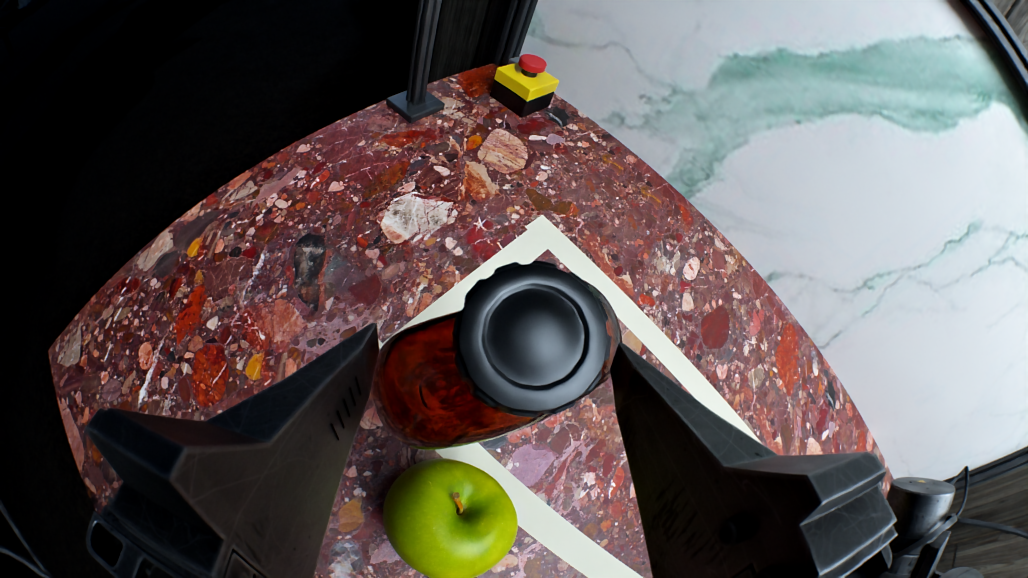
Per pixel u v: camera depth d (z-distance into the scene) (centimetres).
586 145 53.0
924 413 31.2
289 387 7.0
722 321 43.9
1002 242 12.8
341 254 35.6
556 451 31.8
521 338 7.2
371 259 36.2
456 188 43.0
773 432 38.0
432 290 36.3
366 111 46.1
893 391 36.7
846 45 22.3
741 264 50.3
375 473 27.2
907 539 7.9
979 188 14.4
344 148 42.1
